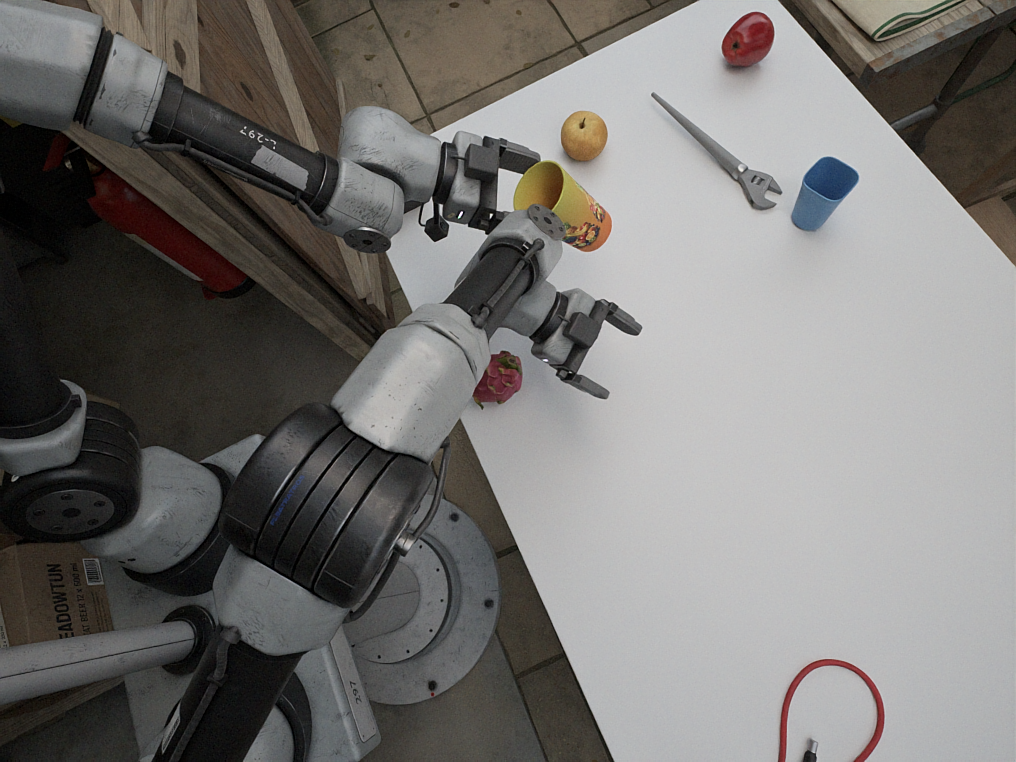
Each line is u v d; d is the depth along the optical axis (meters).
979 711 0.684
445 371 0.416
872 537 0.754
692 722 0.722
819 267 0.870
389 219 0.600
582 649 0.764
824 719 0.704
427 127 2.030
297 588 0.362
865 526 0.759
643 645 0.755
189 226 1.035
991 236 1.340
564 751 1.415
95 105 0.431
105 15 0.735
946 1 0.983
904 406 0.796
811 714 0.707
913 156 0.901
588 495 0.821
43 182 1.848
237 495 0.341
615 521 0.806
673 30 1.037
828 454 0.791
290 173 0.537
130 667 0.674
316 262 1.278
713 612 0.755
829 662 0.714
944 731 0.683
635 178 0.960
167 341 1.924
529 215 0.606
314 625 0.385
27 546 1.390
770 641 0.736
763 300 0.868
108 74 0.425
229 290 1.358
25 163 1.772
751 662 0.732
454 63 2.098
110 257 2.061
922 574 0.734
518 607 1.527
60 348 1.977
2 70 0.395
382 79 2.126
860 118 0.933
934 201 0.875
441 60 2.111
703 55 1.012
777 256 0.885
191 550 0.761
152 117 0.454
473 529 1.555
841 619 0.732
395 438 0.384
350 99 1.853
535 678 1.472
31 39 0.398
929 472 0.767
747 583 0.759
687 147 0.963
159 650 0.713
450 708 1.478
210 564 0.779
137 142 0.457
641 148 0.975
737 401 0.830
